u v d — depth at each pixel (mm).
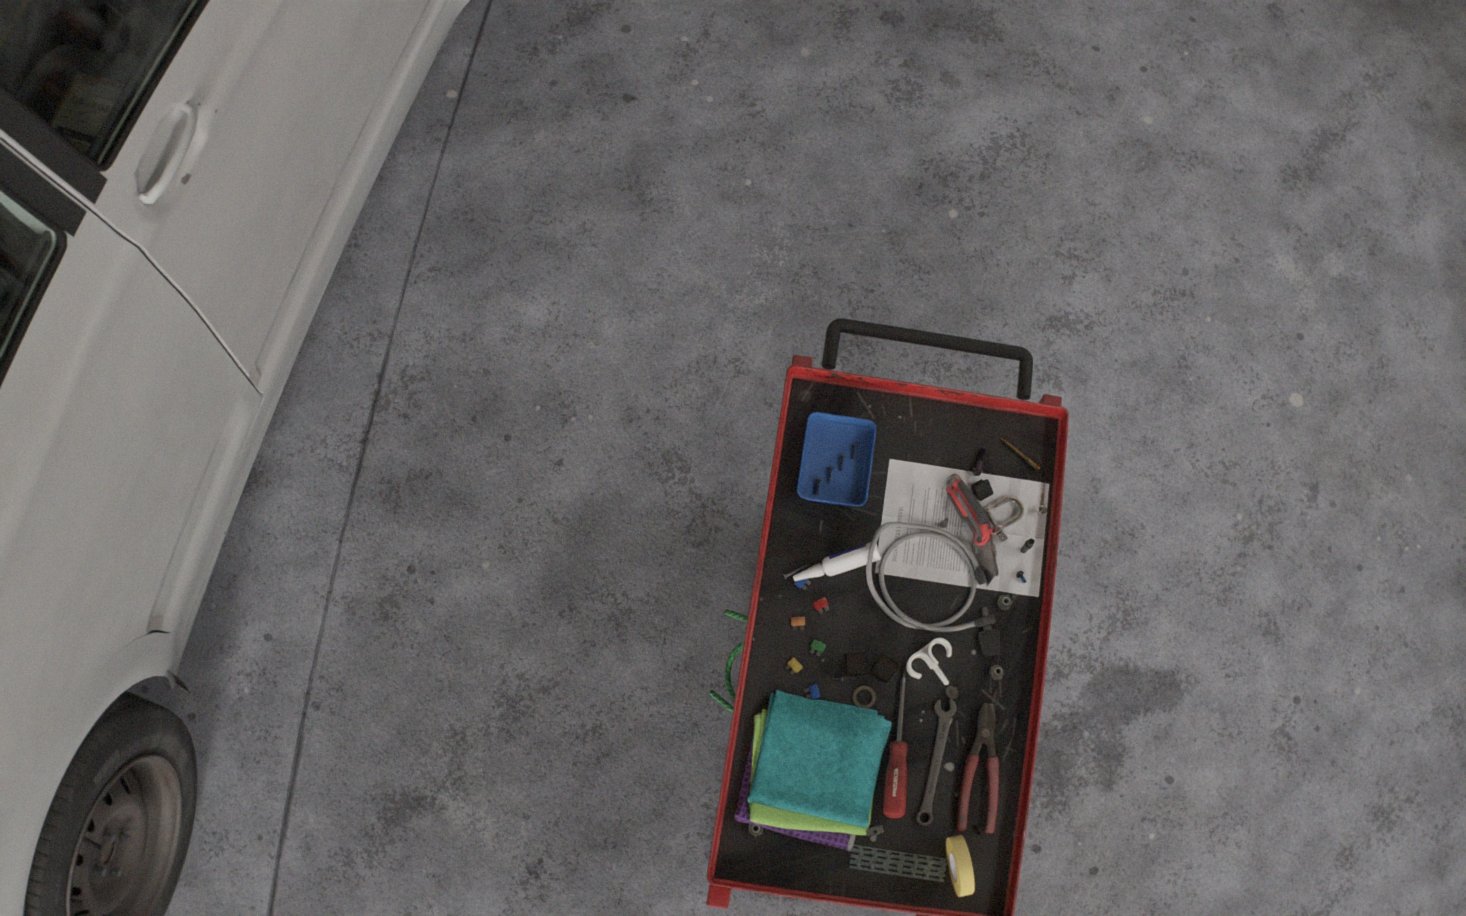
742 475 2711
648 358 2787
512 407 2758
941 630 1793
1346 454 2716
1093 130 2952
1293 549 2654
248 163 2001
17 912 1788
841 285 2834
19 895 1787
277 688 2586
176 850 2407
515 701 2579
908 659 1792
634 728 2563
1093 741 2545
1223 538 2663
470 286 2841
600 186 2909
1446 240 2879
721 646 2609
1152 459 2715
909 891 1700
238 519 2691
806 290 2831
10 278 2402
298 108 2112
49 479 1689
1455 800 2481
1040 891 2459
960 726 1764
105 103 2253
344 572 2657
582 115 2966
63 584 1785
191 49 1770
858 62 3004
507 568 2658
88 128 2245
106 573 1926
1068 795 2514
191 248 1906
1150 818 2496
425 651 2609
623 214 2888
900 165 2921
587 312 2819
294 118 2110
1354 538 2660
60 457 1705
